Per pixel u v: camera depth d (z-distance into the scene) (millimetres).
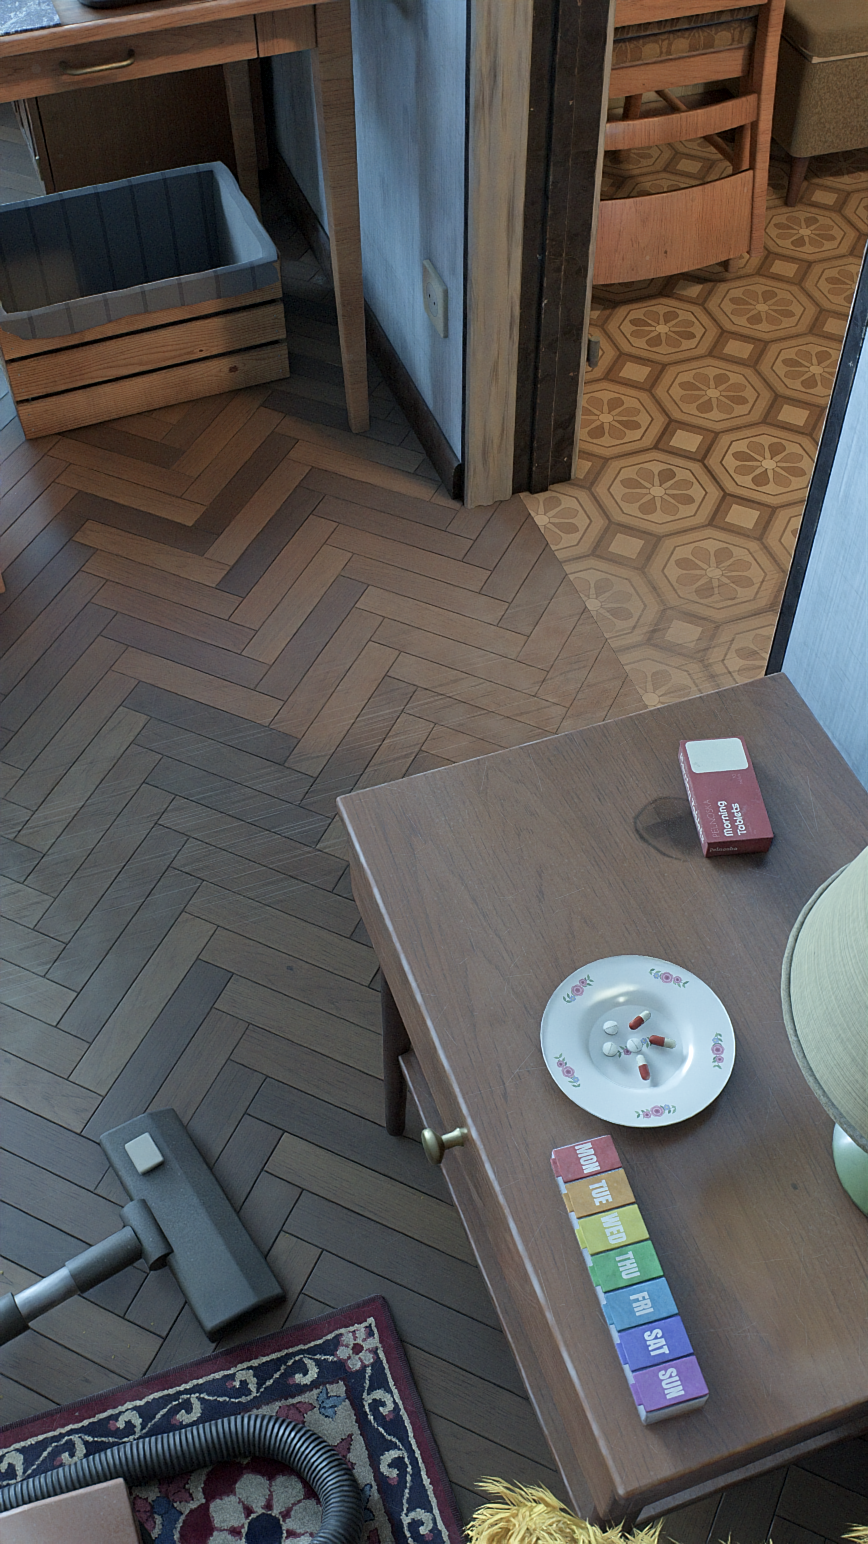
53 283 2611
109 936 1847
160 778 2006
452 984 1125
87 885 1896
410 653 2149
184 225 2623
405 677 2119
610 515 2334
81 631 2181
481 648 2154
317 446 2446
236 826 1954
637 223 2497
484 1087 1070
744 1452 918
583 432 2465
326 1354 1517
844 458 1239
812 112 2734
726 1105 1060
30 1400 1494
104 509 2352
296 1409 1483
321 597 2223
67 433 2474
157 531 2318
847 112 2757
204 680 2118
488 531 2312
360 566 2264
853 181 2972
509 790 1242
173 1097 1708
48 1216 1618
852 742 1358
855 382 1191
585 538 2301
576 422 2303
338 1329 1532
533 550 2285
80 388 2450
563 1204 1014
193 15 1819
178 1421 1475
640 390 2536
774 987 1121
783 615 1419
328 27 1944
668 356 2597
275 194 2951
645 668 2127
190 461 2425
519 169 1924
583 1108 1039
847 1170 1014
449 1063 1083
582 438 2455
